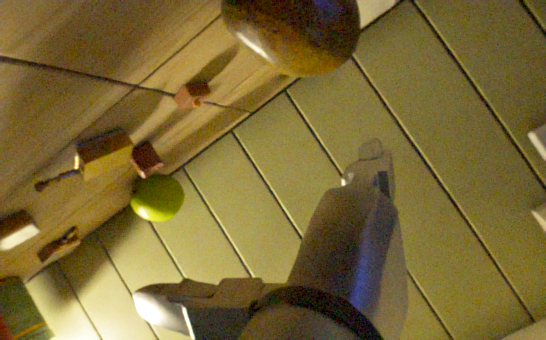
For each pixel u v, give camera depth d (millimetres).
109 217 662
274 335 138
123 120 352
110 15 220
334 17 247
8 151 284
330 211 191
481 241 525
